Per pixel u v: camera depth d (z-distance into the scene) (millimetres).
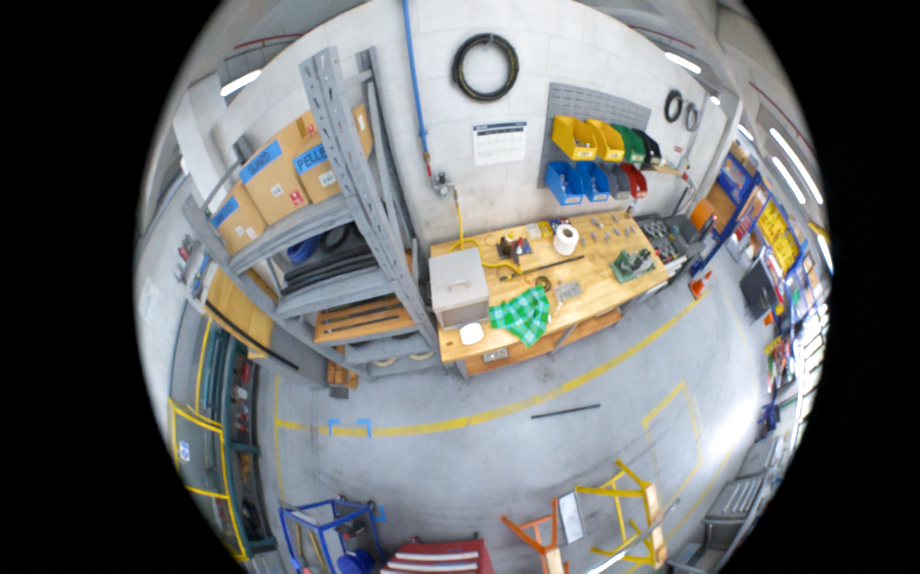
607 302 1106
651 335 1814
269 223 473
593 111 899
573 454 1319
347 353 1315
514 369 1781
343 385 1657
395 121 777
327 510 877
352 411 1527
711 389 1249
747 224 2214
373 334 1043
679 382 1450
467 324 1046
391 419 1528
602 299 1119
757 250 2046
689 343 1662
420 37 530
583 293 1148
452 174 1072
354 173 429
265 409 1295
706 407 1159
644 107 861
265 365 999
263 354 871
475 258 992
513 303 1125
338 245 887
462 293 893
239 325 681
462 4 454
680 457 981
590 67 708
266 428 1163
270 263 711
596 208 1532
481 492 1202
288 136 366
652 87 749
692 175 1414
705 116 823
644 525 692
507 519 1007
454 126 877
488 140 969
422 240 1321
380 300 1139
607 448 1289
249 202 382
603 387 1608
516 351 1676
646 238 1486
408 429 1490
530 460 1337
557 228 1288
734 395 1023
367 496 1085
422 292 1596
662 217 1765
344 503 910
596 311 1081
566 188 1177
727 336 1535
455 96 769
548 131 970
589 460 1262
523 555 819
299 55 353
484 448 1417
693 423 1131
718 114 755
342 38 407
